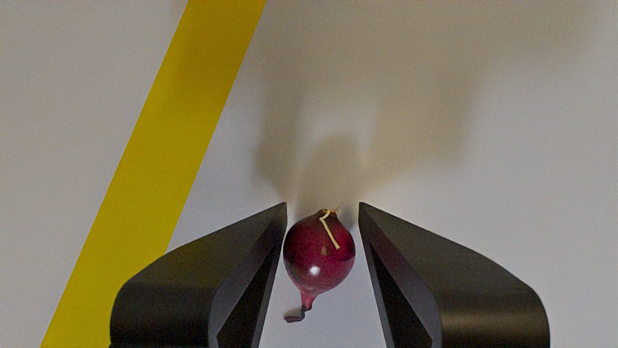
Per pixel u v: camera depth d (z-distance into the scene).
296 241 0.129
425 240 0.099
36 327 0.147
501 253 0.154
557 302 0.152
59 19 0.161
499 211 0.156
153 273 0.080
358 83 0.161
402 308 0.110
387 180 0.156
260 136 0.157
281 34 0.162
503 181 0.157
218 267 0.084
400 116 0.159
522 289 0.071
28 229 0.151
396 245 0.096
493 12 0.166
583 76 0.163
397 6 0.165
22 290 0.148
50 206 0.152
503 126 0.160
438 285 0.074
